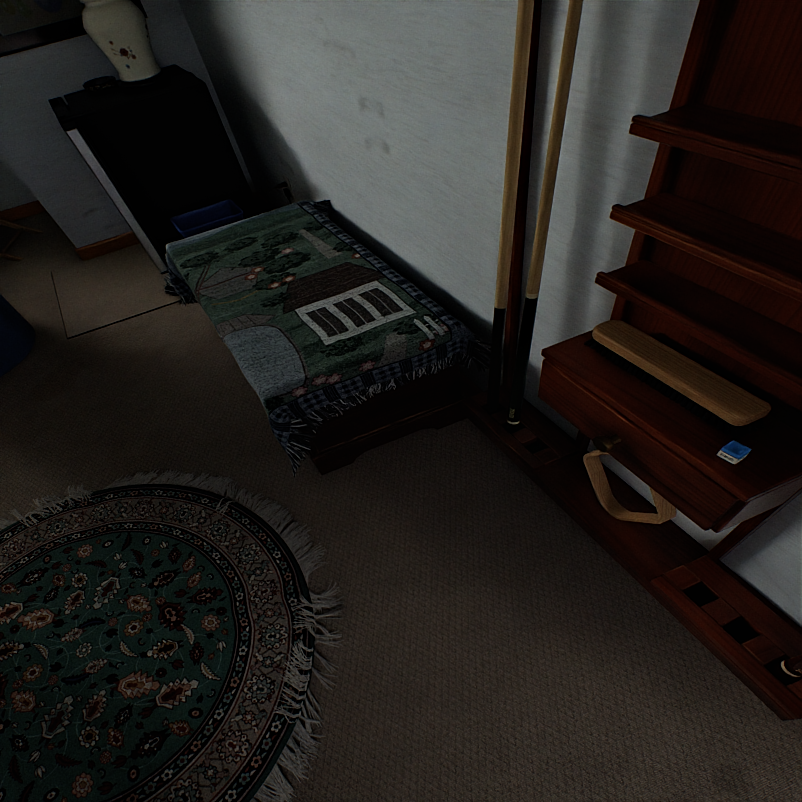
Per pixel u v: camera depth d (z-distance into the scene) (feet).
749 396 2.275
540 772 3.356
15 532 5.337
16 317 7.466
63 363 7.277
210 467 5.552
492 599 4.145
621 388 2.605
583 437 3.897
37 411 6.654
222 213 7.768
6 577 5.002
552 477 3.992
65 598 4.746
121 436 6.094
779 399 2.280
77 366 7.176
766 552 2.958
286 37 4.738
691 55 1.789
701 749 3.304
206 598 4.524
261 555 4.708
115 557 4.957
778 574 2.972
